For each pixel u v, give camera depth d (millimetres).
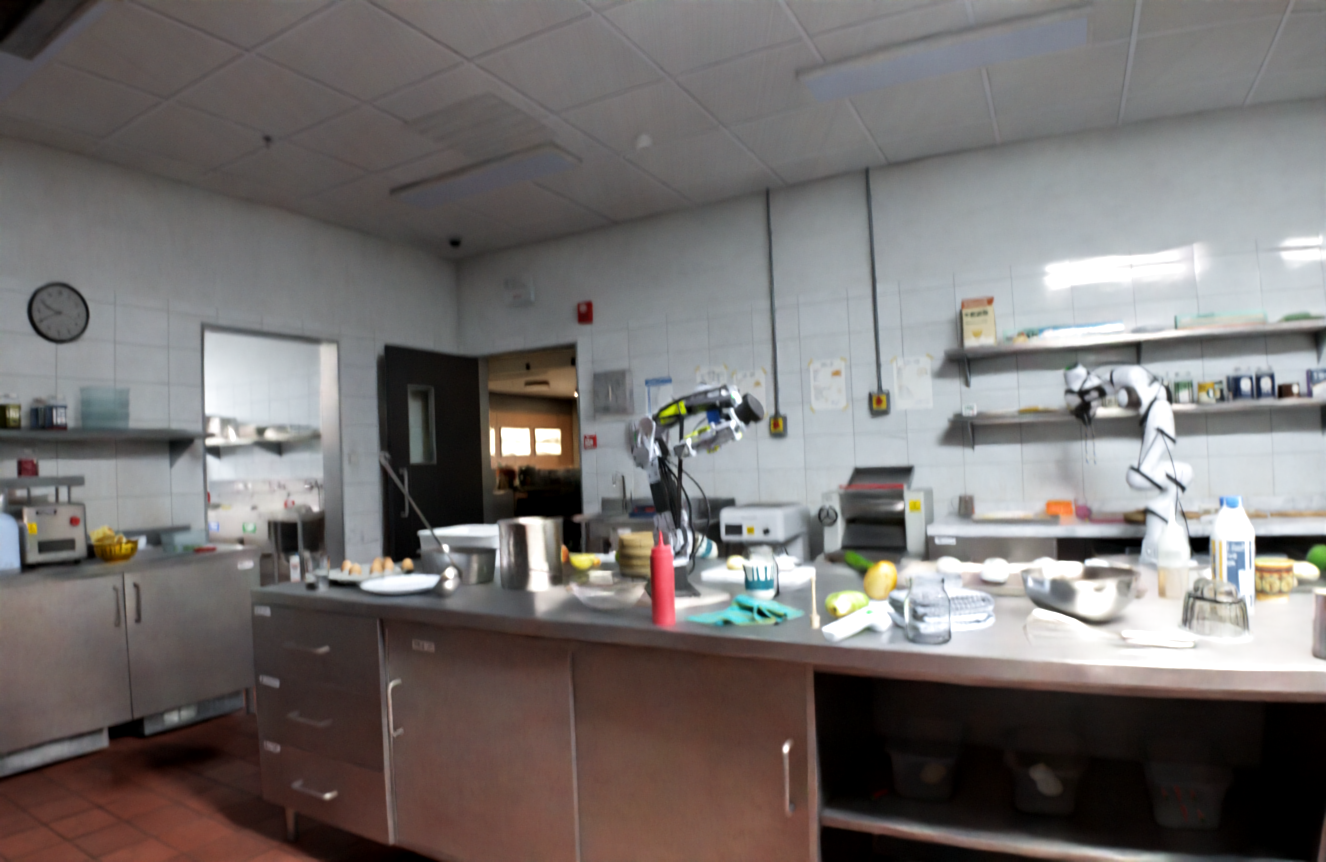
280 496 7282
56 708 2914
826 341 4621
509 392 17437
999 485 4123
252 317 4560
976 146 4136
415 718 2066
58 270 3585
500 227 5382
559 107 3571
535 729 1855
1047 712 1721
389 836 2093
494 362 12220
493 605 2007
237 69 3022
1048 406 3811
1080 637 1391
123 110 3268
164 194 4083
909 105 3625
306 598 2266
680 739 1678
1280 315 3413
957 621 1509
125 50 2777
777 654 1517
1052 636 1416
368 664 2126
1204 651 1219
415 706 2065
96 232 3753
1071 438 3935
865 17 2844
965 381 4215
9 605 2792
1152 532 2830
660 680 1704
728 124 3824
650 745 1717
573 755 1805
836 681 1648
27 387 3448
